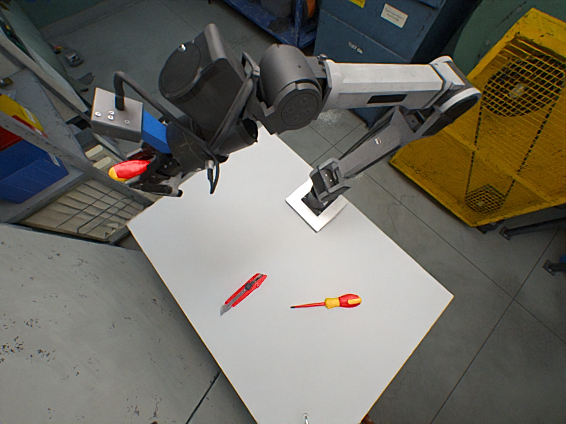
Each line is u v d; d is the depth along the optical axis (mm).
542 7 847
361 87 228
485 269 1392
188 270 590
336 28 1431
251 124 251
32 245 456
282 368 506
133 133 211
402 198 1580
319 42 1608
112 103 203
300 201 644
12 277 376
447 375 1187
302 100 202
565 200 917
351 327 536
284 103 199
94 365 388
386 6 1151
